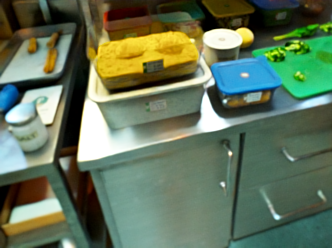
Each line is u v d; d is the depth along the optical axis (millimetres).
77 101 1221
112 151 615
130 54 659
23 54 949
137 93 616
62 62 894
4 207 755
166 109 682
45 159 562
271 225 1066
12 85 753
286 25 1191
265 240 1153
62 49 972
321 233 1171
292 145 839
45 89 755
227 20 1114
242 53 987
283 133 796
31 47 944
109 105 662
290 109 720
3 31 1025
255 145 788
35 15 1099
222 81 726
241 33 985
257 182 887
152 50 691
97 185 722
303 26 1177
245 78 736
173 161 724
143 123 690
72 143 1008
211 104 747
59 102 722
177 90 705
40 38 1060
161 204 803
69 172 882
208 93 789
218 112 718
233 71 767
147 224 834
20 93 761
